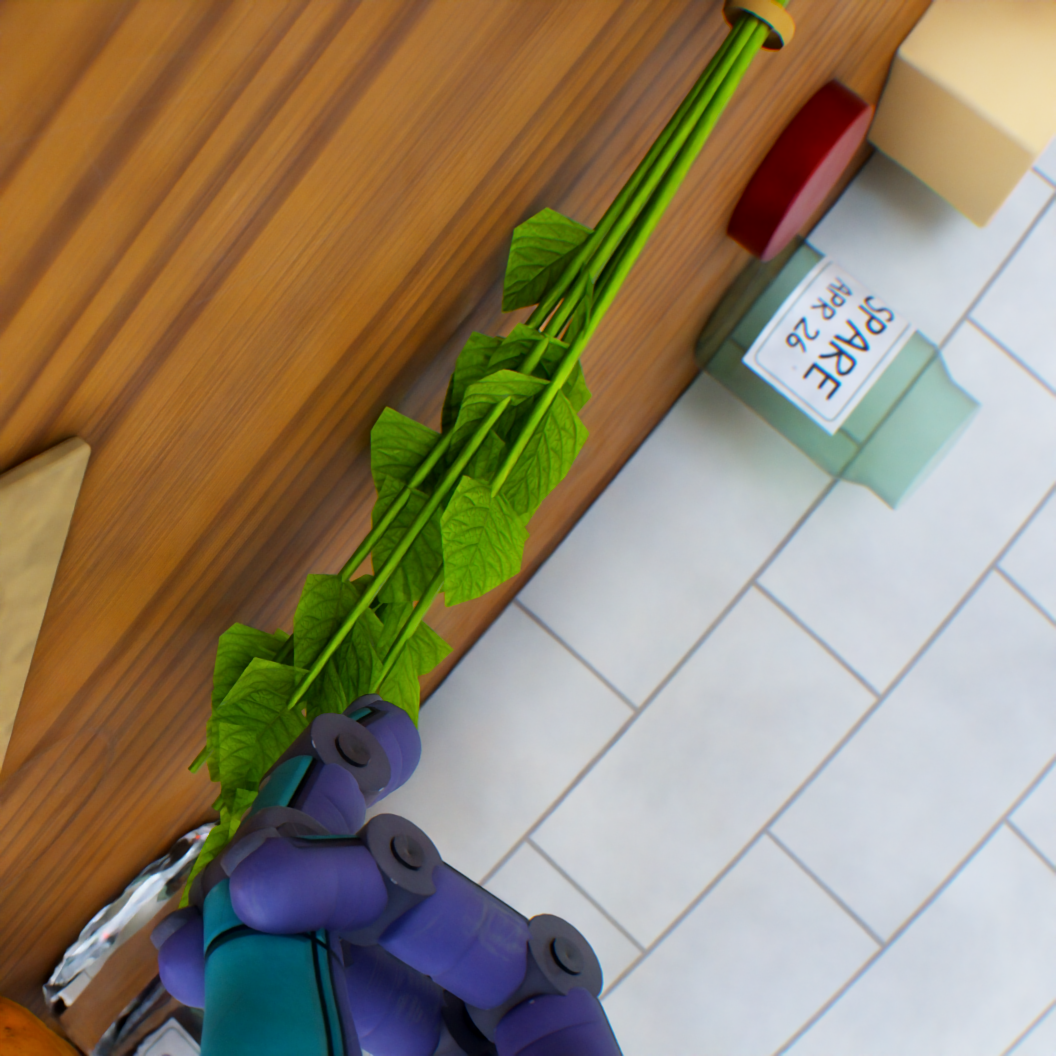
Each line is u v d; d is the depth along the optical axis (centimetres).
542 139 17.9
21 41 8.8
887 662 47.7
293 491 21.3
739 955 50.8
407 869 13.1
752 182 31.4
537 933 13.4
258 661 20.9
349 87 12.7
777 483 49.3
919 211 45.8
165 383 14.8
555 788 54.0
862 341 38.8
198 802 34.2
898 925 47.8
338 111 13.0
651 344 37.2
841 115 29.8
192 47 10.3
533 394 20.2
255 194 13.0
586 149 19.7
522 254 20.2
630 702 52.5
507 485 21.2
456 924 13.1
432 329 20.6
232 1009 12.1
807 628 49.1
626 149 21.3
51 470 13.6
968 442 45.7
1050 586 44.5
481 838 55.5
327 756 14.9
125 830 30.1
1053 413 44.0
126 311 12.9
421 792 56.6
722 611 50.6
